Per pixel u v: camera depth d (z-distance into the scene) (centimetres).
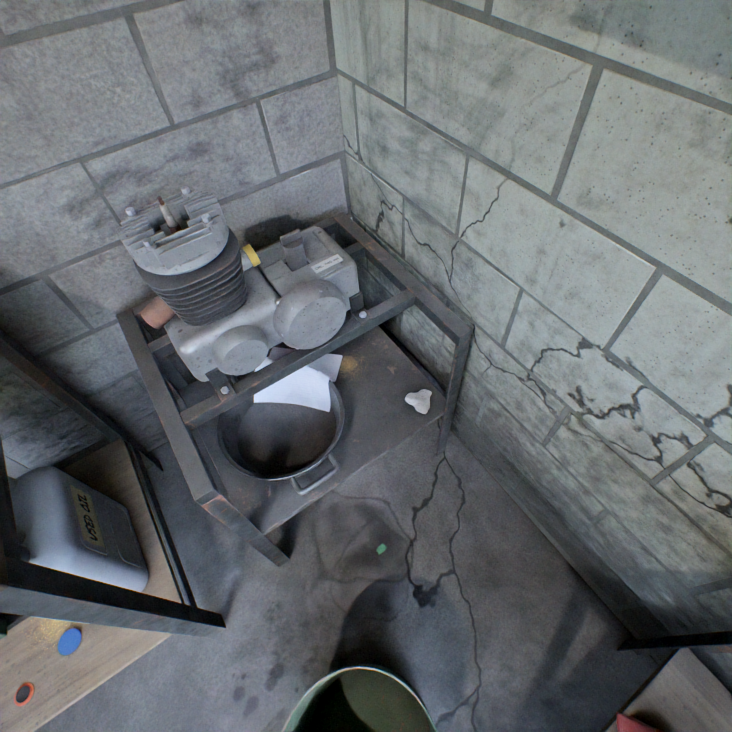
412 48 70.8
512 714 98.4
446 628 108.7
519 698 99.9
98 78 70.9
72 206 81.2
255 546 98.0
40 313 91.2
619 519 86.5
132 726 100.7
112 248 90.8
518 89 58.0
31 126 70.1
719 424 57.5
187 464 73.1
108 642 92.0
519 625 108.2
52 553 74.7
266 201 104.0
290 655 107.1
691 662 81.7
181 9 71.1
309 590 115.3
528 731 96.5
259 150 94.6
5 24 61.2
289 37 83.0
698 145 43.9
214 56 78.1
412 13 67.1
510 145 63.7
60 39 65.3
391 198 99.9
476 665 104.0
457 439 138.3
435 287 103.5
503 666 103.6
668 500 72.6
